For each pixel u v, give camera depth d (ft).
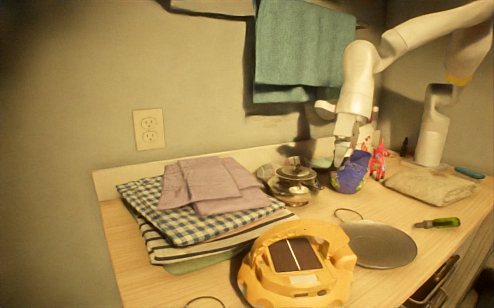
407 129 3.261
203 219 1.206
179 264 1.132
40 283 1.857
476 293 3.333
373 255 1.250
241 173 1.681
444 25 1.374
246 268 0.960
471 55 1.699
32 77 1.450
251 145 2.585
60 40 1.466
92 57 1.615
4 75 1.360
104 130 1.829
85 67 1.614
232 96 2.303
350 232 1.473
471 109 2.513
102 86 1.721
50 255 1.846
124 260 1.211
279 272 0.841
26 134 1.535
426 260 1.179
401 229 1.497
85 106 1.702
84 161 1.814
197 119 2.201
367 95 1.606
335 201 1.932
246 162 2.462
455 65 1.858
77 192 1.847
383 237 1.406
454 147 2.754
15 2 1.276
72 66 1.565
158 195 1.496
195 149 2.282
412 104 3.126
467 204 1.777
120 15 1.607
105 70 1.694
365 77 1.608
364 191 2.104
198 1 1.852
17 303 1.802
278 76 2.041
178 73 1.986
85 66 1.611
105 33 1.602
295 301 0.784
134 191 1.545
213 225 1.151
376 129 3.687
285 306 0.782
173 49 1.898
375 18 2.987
